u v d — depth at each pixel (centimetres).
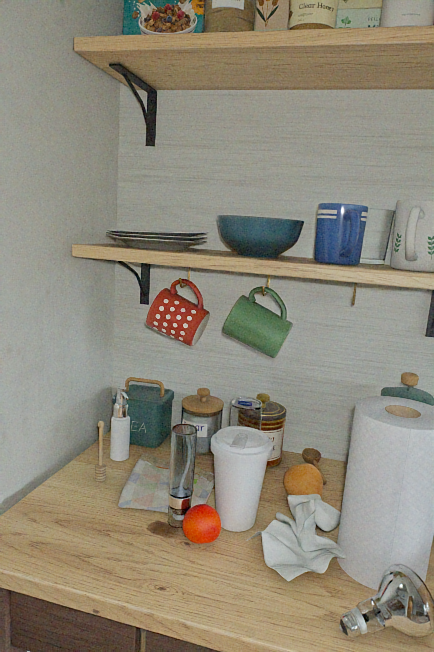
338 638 56.8
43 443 90.0
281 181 96.2
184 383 109.4
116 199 105.7
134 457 97.1
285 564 67.9
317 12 70.7
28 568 64.6
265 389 104.6
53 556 67.2
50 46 78.6
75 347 96.7
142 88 96.4
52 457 93.4
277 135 94.9
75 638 66.5
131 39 76.7
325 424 102.5
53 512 77.2
